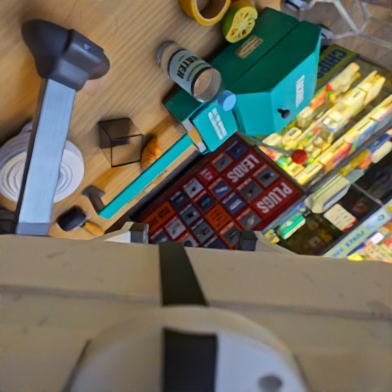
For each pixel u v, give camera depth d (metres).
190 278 0.076
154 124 0.654
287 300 0.082
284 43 0.525
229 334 0.051
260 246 0.144
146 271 0.093
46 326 0.068
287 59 0.508
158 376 0.055
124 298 0.081
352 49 2.519
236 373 0.054
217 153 2.200
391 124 1.736
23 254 0.098
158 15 0.475
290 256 0.111
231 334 0.052
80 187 0.661
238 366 0.053
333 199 1.848
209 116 0.577
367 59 1.970
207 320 0.053
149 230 2.194
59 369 0.054
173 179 2.329
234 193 2.004
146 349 0.053
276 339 0.058
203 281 0.089
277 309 0.080
